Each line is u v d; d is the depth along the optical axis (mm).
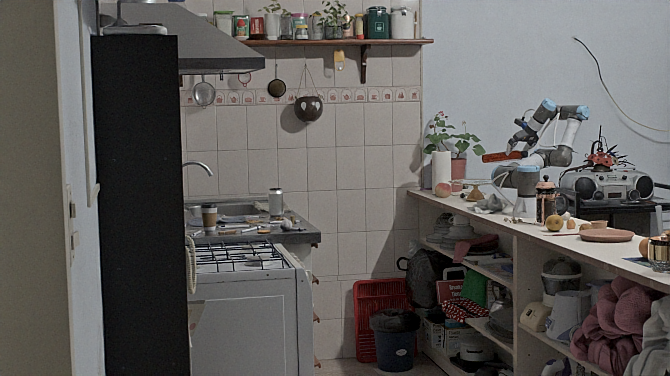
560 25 4930
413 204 4851
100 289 2238
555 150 3861
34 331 1300
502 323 3819
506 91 4902
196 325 2580
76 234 1415
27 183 1279
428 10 4774
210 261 3097
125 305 2305
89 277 1869
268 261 3004
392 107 4780
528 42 4902
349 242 4798
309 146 4709
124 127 2265
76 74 1740
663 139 5116
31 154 1277
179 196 2308
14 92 1265
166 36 2266
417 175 4841
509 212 3850
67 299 1305
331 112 4716
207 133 4597
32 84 1269
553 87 4954
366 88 4742
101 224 2275
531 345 3613
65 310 1306
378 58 4741
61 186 1289
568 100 4979
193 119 4576
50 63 1271
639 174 4756
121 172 2273
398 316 4553
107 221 2277
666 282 2387
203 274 2851
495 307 4093
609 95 5026
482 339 4299
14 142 1271
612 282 2969
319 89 4691
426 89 4810
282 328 2915
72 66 1651
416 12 4647
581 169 4909
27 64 1265
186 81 4552
